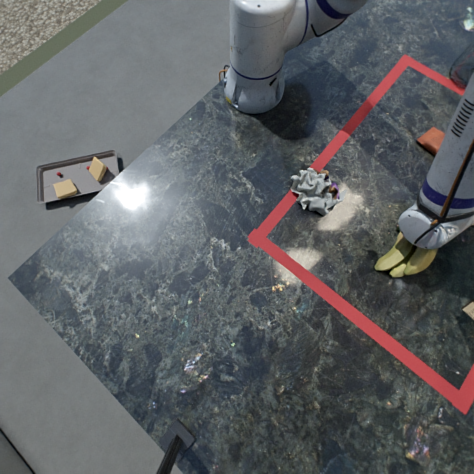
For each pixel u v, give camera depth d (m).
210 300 0.659
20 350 1.355
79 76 1.875
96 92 1.831
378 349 0.620
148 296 0.664
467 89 0.360
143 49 1.938
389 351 0.618
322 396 0.594
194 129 0.807
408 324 0.635
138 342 0.633
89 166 1.612
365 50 0.886
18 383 1.311
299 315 0.645
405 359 0.612
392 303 0.649
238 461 0.561
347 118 0.809
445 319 0.636
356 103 0.824
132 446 1.226
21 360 1.341
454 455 0.558
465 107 0.365
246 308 0.652
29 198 1.604
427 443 0.565
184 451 0.558
